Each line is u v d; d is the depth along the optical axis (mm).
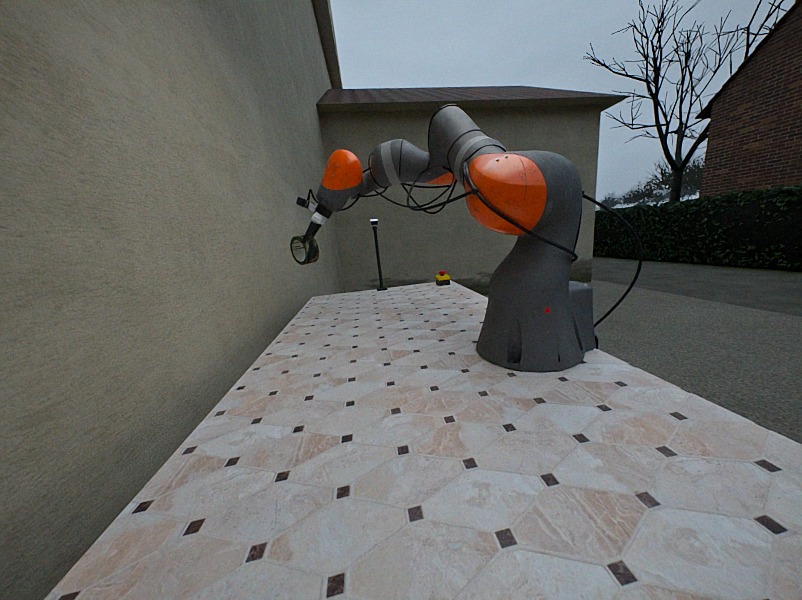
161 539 301
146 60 592
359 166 970
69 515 355
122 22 541
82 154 429
